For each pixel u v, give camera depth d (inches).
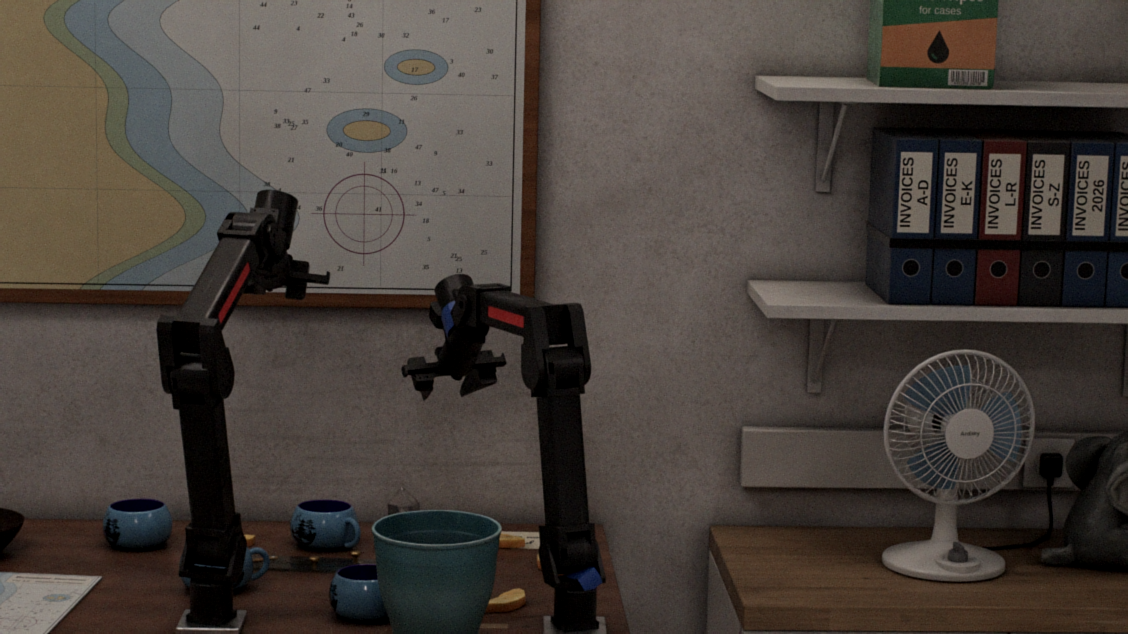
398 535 126.58
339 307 147.01
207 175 144.97
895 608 134.05
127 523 140.92
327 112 144.66
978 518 152.64
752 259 148.69
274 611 130.05
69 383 147.77
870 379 150.54
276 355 148.16
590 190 147.32
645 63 146.05
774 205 148.13
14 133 143.86
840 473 150.36
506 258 146.93
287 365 148.32
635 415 150.14
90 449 148.62
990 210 139.52
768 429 149.69
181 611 129.62
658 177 147.40
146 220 145.27
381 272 146.67
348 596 127.66
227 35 143.47
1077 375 151.24
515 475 150.43
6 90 143.36
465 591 121.85
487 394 149.36
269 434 149.07
